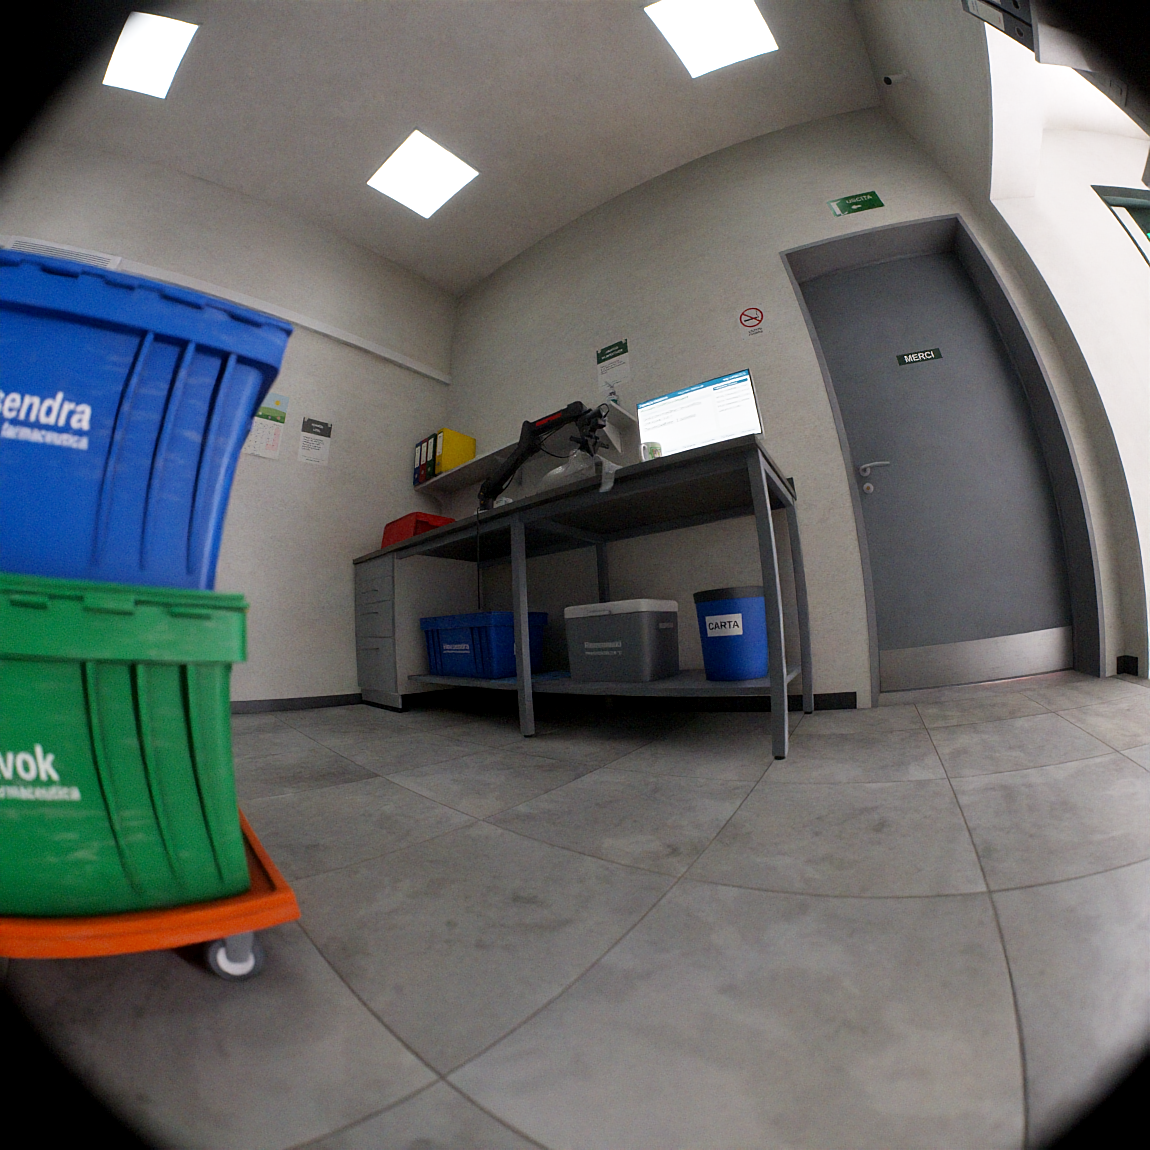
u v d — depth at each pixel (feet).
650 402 5.998
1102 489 2.945
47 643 0.486
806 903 1.384
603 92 4.978
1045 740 2.105
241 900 0.790
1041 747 2.027
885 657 5.357
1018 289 3.422
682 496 5.243
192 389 0.920
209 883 0.772
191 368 0.904
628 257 7.513
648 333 7.115
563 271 8.553
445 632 6.958
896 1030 0.569
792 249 5.550
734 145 6.128
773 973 1.007
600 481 4.613
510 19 3.100
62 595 0.543
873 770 2.731
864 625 4.918
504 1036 0.806
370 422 8.615
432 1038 0.751
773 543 3.694
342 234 7.613
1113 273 2.198
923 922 1.001
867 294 5.559
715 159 6.395
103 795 0.569
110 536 0.725
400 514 9.160
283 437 6.877
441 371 10.434
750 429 5.125
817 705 5.146
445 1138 0.378
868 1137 0.250
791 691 5.398
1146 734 1.291
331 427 7.790
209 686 0.936
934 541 5.044
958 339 4.695
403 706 7.077
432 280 10.129
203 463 0.967
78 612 0.583
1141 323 2.072
